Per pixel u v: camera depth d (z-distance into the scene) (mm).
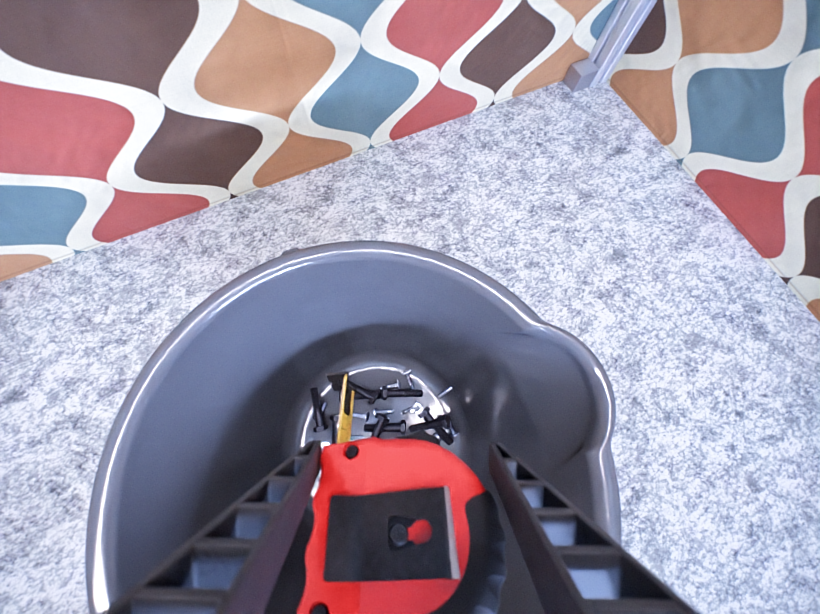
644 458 447
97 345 489
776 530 421
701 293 523
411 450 122
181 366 254
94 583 199
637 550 413
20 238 471
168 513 251
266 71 417
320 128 524
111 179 453
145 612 63
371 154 604
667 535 418
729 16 467
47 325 498
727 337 501
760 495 434
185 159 473
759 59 456
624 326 505
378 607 94
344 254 272
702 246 550
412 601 95
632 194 581
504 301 259
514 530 98
